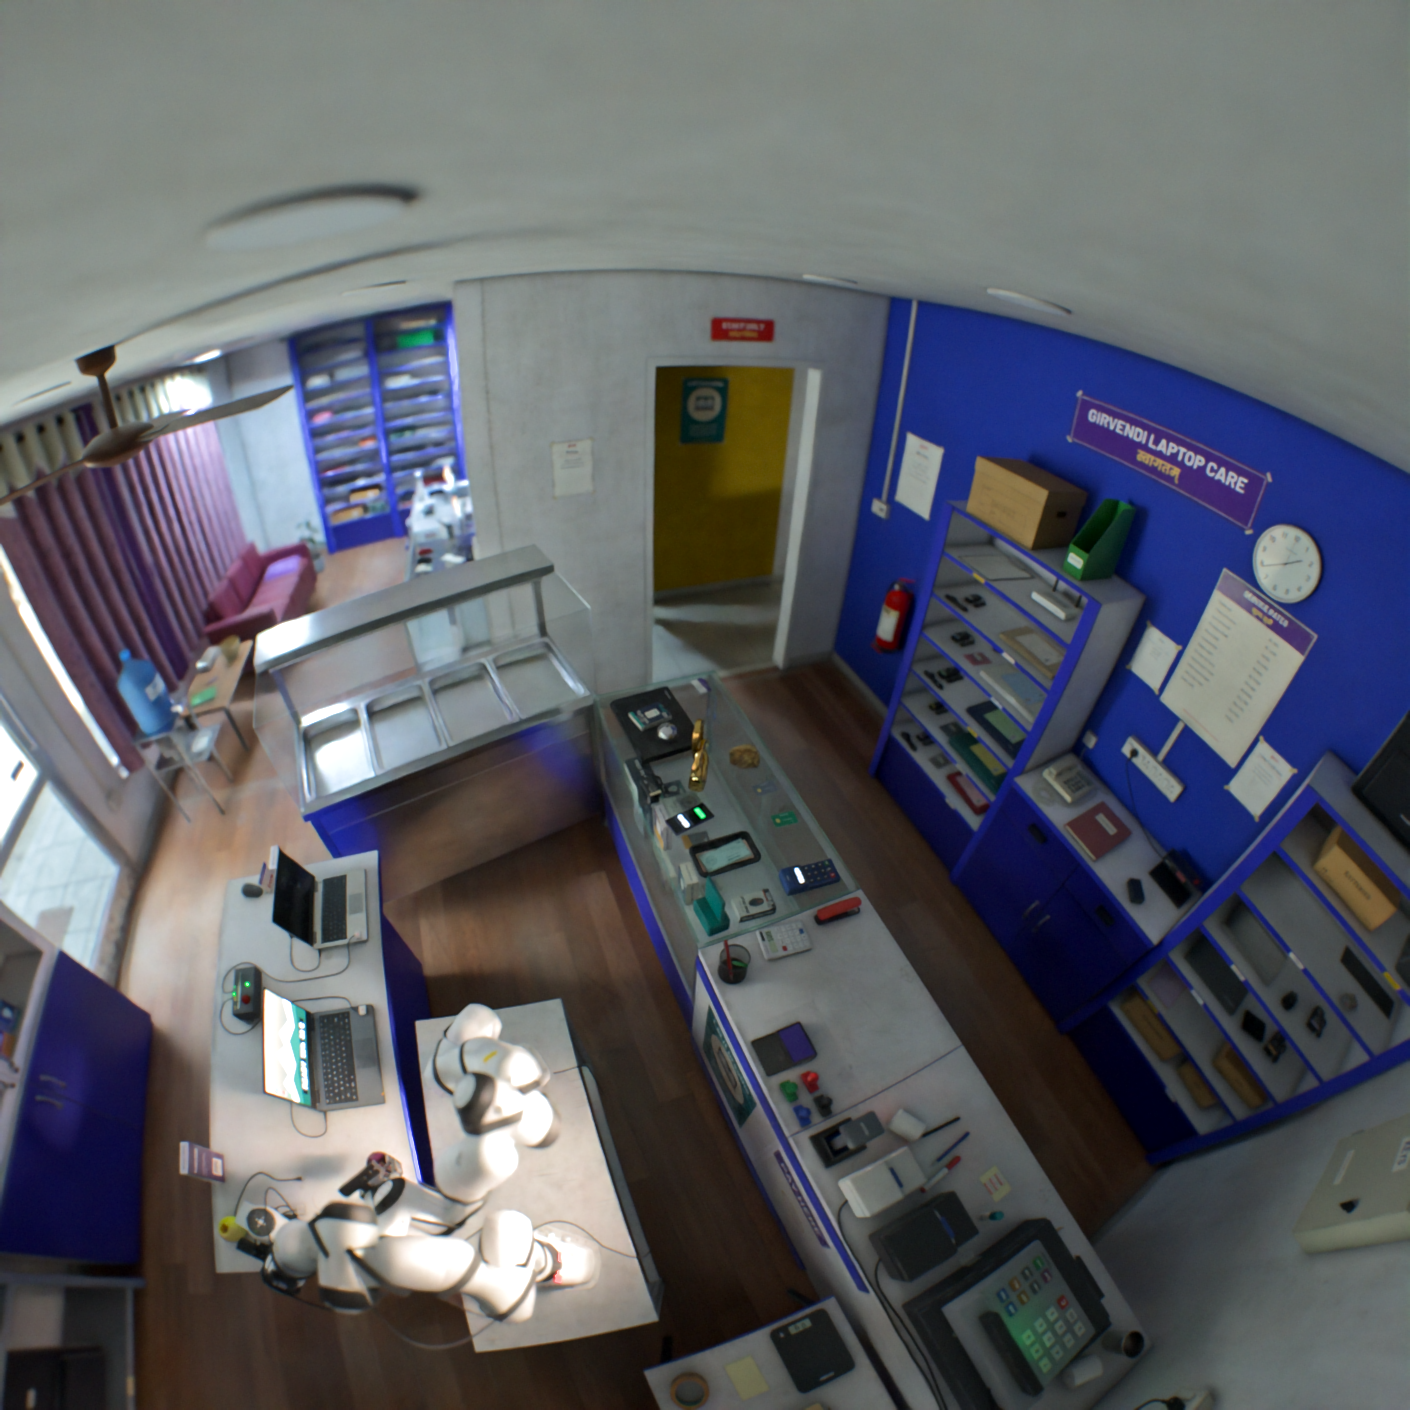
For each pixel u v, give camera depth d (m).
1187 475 1.503
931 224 0.527
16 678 1.454
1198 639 1.631
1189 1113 1.395
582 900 2.659
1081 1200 1.466
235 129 0.141
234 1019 1.238
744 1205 1.608
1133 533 1.810
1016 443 2.240
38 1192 0.634
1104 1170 1.548
